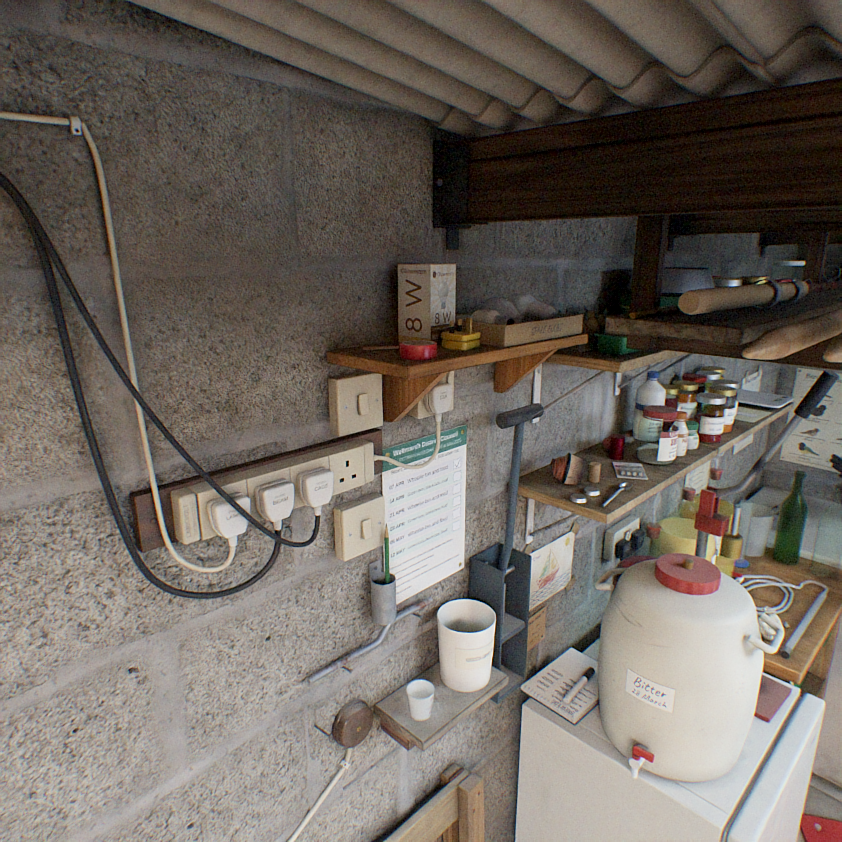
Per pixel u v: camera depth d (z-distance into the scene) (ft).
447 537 3.762
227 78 2.284
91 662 2.341
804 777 4.410
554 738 4.295
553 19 1.860
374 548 3.336
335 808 3.524
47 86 1.897
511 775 5.004
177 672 2.617
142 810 2.624
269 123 2.437
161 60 2.112
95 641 2.337
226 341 2.486
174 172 2.215
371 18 1.959
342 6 1.883
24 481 2.063
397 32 2.043
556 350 3.506
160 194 2.195
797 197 2.077
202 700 2.736
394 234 3.011
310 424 2.865
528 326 3.031
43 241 1.879
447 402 3.265
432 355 2.616
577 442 4.721
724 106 2.189
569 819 4.344
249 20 2.126
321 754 3.348
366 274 2.929
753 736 4.162
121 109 2.054
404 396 3.037
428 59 2.197
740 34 1.827
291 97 2.485
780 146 2.083
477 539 4.014
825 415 8.026
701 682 3.525
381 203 2.917
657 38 1.888
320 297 2.768
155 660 2.532
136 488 2.338
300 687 3.144
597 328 3.844
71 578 2.230
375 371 2.619
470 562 3.976
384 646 3.552
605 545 5.387
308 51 2.322
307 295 2.717
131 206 2.134
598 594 5.523
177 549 2.506
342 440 2.958
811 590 5.815
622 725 3.893
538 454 4.349
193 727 2.729
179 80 2.166
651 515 6.068
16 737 2.203
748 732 4.196
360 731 3.416
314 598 3.097
